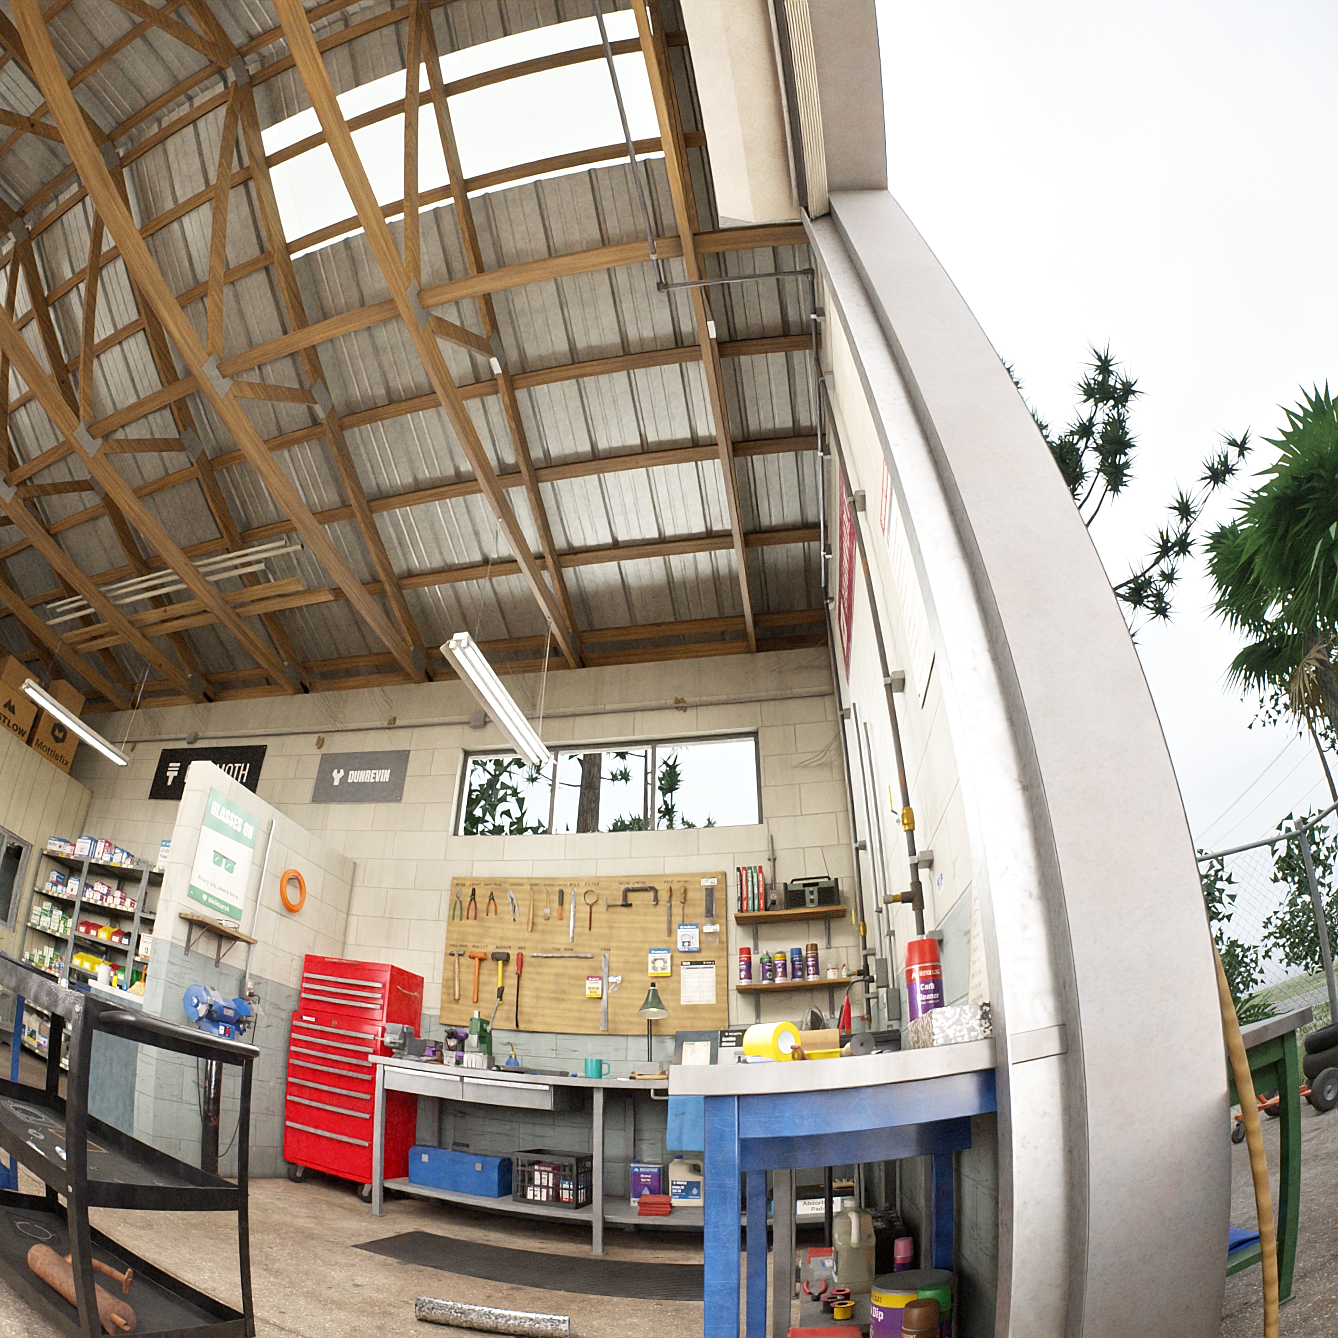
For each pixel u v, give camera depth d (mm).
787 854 4088
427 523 4686
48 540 3772
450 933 4100
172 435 4223
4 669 4359
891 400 1383
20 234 2864
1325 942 2948
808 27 1398
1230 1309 719
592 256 2665
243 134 2779
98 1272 708
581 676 4991
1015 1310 528
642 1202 2646
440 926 4152
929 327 1415
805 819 4186
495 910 4129
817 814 4189
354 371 3997
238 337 3797
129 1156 990
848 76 1575
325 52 2631
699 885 4055
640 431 4259
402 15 2516
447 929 4117
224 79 2627
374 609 4592
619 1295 1831
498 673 5329
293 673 5354
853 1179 2750
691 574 4854
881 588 2192
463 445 3354
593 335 3865
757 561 4766
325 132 1922
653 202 3375
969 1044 740
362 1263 1769
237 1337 728
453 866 4364
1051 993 758
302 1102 3088
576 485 4481
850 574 2981
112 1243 860
